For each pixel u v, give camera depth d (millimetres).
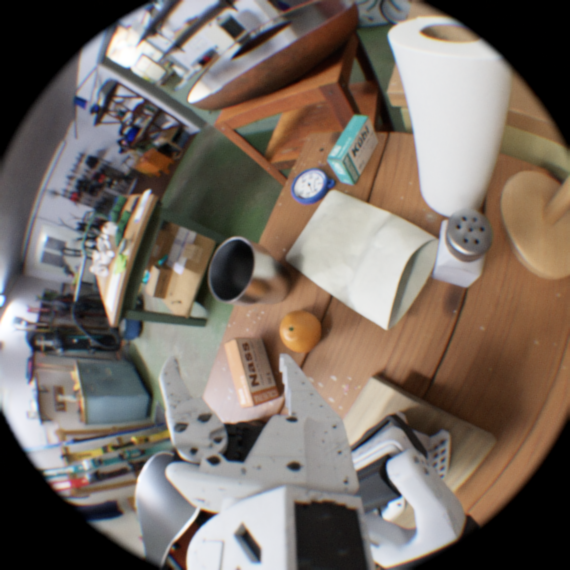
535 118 111
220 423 68
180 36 853
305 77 558
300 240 311
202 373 1622
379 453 109
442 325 202
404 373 213
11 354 1168
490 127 84
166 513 171
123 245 1008
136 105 2031
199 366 1655
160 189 3016
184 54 1232
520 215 151
